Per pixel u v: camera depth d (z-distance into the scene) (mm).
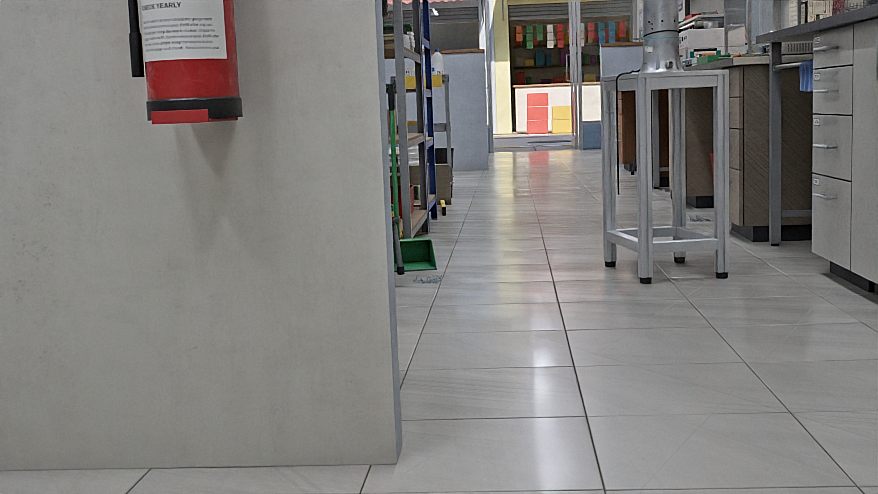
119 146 1814
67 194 1832
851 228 3212
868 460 1785
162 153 1811
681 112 3909
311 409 1857
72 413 1887
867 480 1694
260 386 1857
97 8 1784
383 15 4134
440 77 6922
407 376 2466
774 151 4249
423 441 1984
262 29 1771
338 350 1839
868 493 1643
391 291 1862
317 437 1863
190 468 1885
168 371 1864
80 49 1796
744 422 2019
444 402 2237
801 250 4168
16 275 1858
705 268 3831
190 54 1613
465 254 4436
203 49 1619
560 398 2231
